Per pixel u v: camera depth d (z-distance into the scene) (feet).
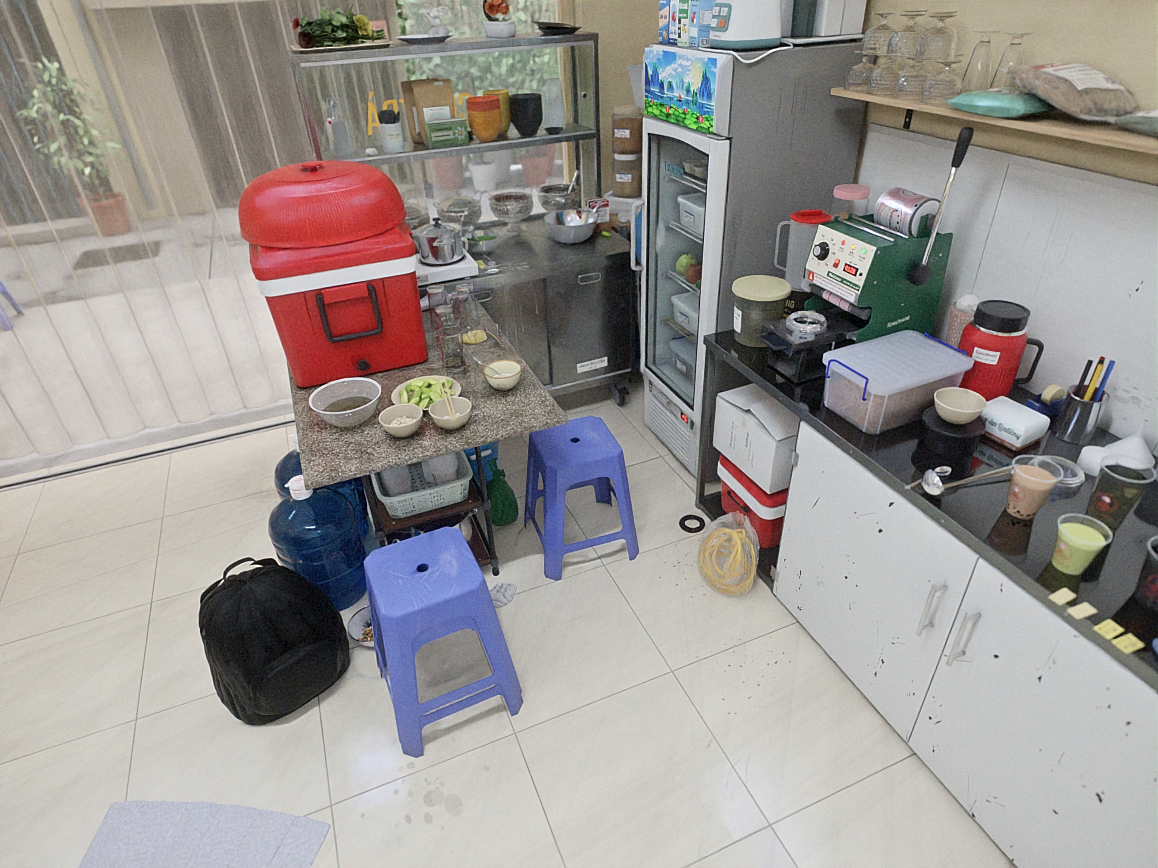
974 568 4.963
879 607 6.033
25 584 8.340
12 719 6.795
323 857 5.624
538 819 5.814
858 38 7.040
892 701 6.189
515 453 10.249
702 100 6.920
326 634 6.690
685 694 6.760
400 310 7.020
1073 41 5.449
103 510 9.473
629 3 10.205
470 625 5.947
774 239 7.750
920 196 6.307
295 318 6.652
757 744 6.301
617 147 10.462
